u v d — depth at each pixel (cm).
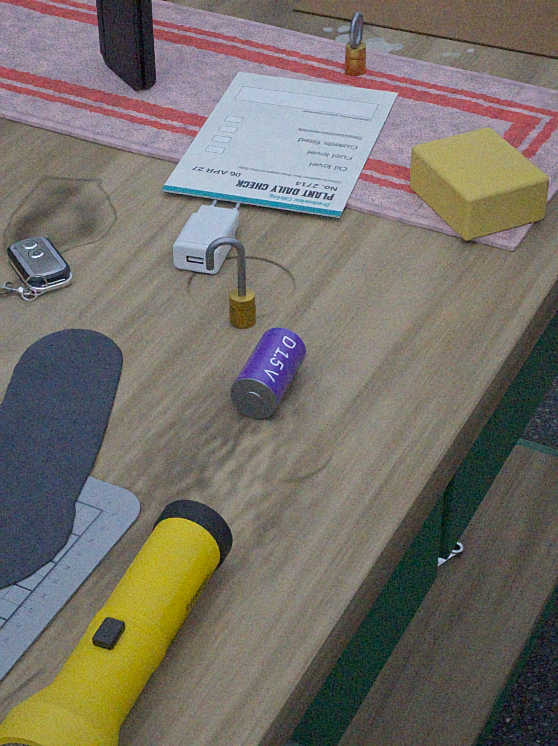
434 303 112.1
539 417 238.3
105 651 79.9
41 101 135.4
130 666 80.0
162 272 115.4
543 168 126.1
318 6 150.6
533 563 183.4
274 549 92.4
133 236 119.3
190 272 115.4
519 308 111.6
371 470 97.9
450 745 162.5
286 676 84.7
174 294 113.2
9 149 129.8
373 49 144.0
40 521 93.6
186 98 135.7
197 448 99.7
